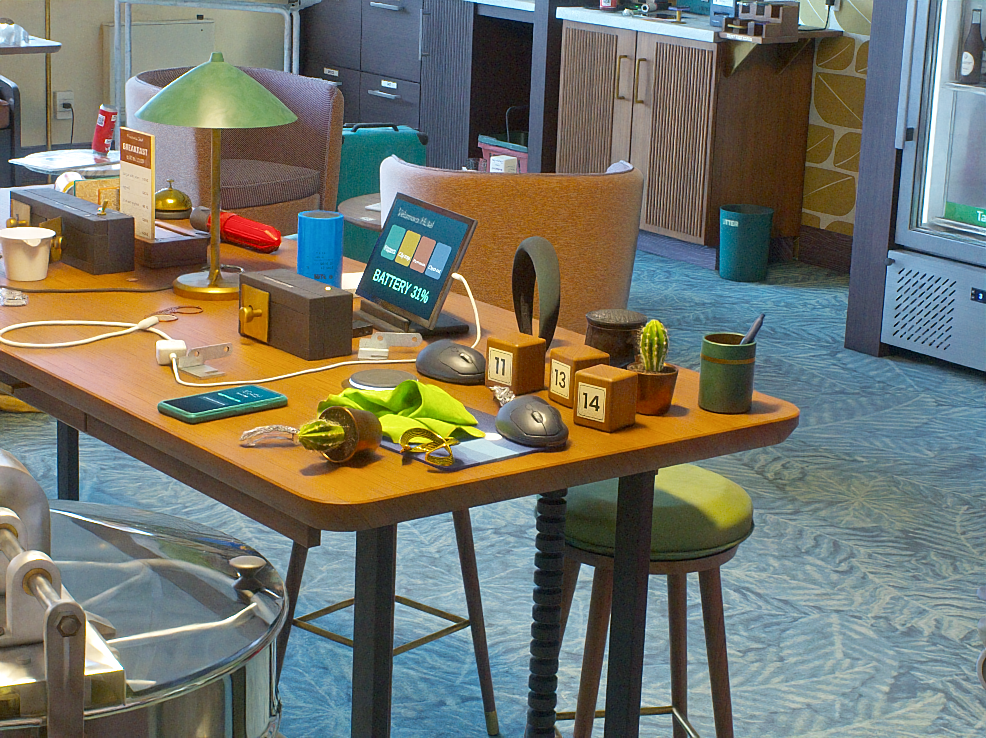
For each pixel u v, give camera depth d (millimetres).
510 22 9173
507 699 4179
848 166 8183
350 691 4186
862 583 4897
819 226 8339
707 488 3351
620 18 8271
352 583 4762
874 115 6841
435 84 9311
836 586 4871
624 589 2994
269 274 3190
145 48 9619
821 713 4176
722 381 2878
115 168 6677
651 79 8219
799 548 5114
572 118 8601
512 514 5271
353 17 9734
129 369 2988
